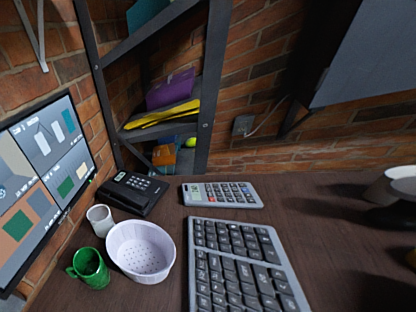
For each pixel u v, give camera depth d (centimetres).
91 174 44.9
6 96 31.5
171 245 28.8
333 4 52.0
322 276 22.0
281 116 78.0
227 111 88.3
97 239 47.0
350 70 49.3
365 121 65.6
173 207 42.8
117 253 39.9
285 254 24.8
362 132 67.7
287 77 69.1
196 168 54.9
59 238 48.3
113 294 33.2
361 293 19.6
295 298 20.7
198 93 63.7
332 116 69.4
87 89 53.3
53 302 38.3
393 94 58.5
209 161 111.6
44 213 31.6
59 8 40.5
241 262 25.9
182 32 78.3
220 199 36.5
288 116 75.9
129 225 38.1
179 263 31.7
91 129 57.4
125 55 72.5
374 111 62.9
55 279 43.2
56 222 34.8
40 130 29.0
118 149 69.4
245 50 71.0
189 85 61.7
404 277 19.0
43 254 43.5
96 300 33.9
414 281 18.5
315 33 59.0
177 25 75.9
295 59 65.0
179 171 79.8
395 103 59.4
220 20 31.7
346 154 74.2
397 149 65.6
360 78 49.2
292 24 60.7
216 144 102.1
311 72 59.1
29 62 34.9
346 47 47.3
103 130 64.7
